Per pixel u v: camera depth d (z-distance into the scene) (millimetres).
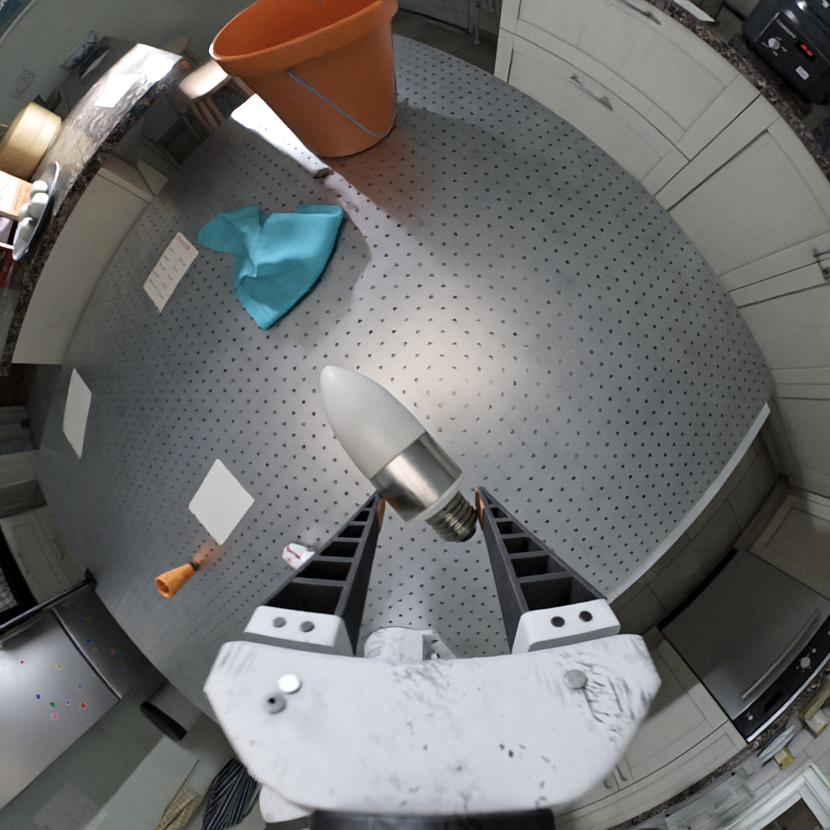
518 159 417
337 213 433
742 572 863
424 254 447
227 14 640
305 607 105
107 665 843
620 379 431
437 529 168
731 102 264
